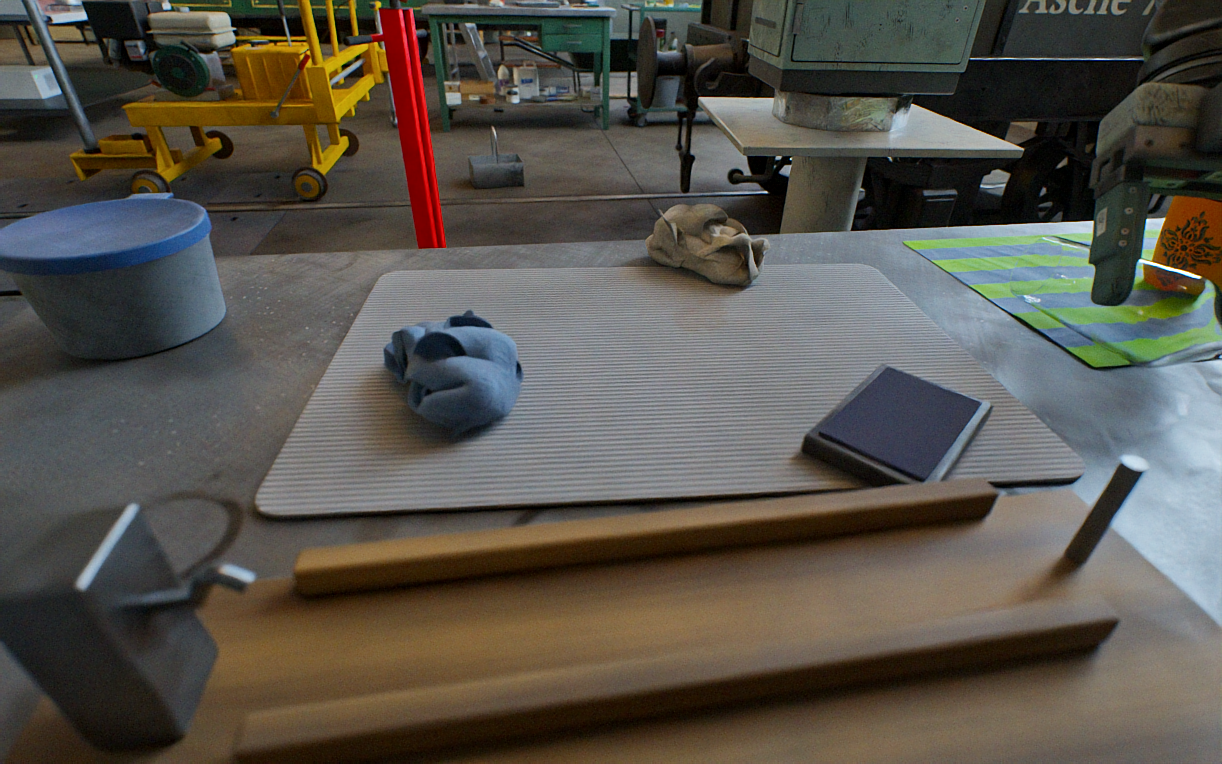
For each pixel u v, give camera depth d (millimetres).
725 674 191
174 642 183
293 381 382
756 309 468
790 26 795
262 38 3662
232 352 409
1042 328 455
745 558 247
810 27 793
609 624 221
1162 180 395
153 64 3285
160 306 393
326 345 419
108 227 397
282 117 3410
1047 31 2283
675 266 523
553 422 346
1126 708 199
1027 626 207
